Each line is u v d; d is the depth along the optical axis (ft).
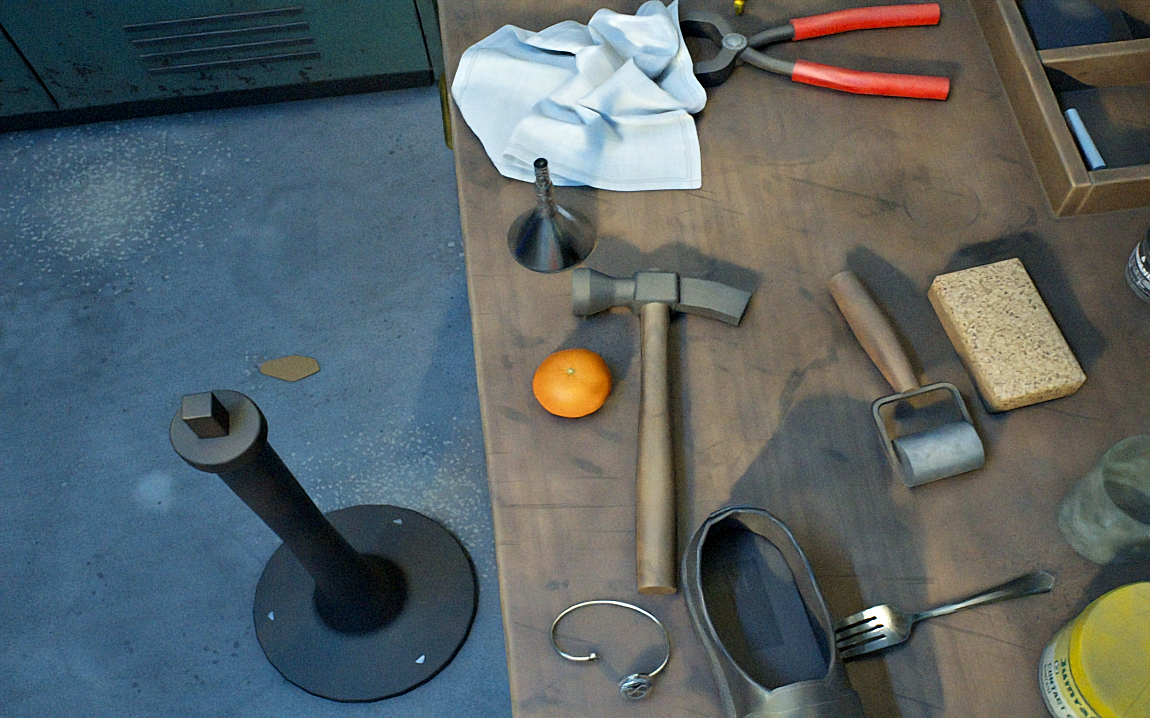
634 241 3.052
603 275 2.889
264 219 5.575
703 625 2.412
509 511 2.714
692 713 2.486
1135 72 3.186
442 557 4.693
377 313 5.309
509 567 2.651
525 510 2.714
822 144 3.178
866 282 2.970
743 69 3.311
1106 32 3.308
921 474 2.625
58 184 5.715
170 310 5.354
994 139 3.166
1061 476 2.707
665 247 3.040
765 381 2.848
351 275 5.410
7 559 4.818
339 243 5.495
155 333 5.300
